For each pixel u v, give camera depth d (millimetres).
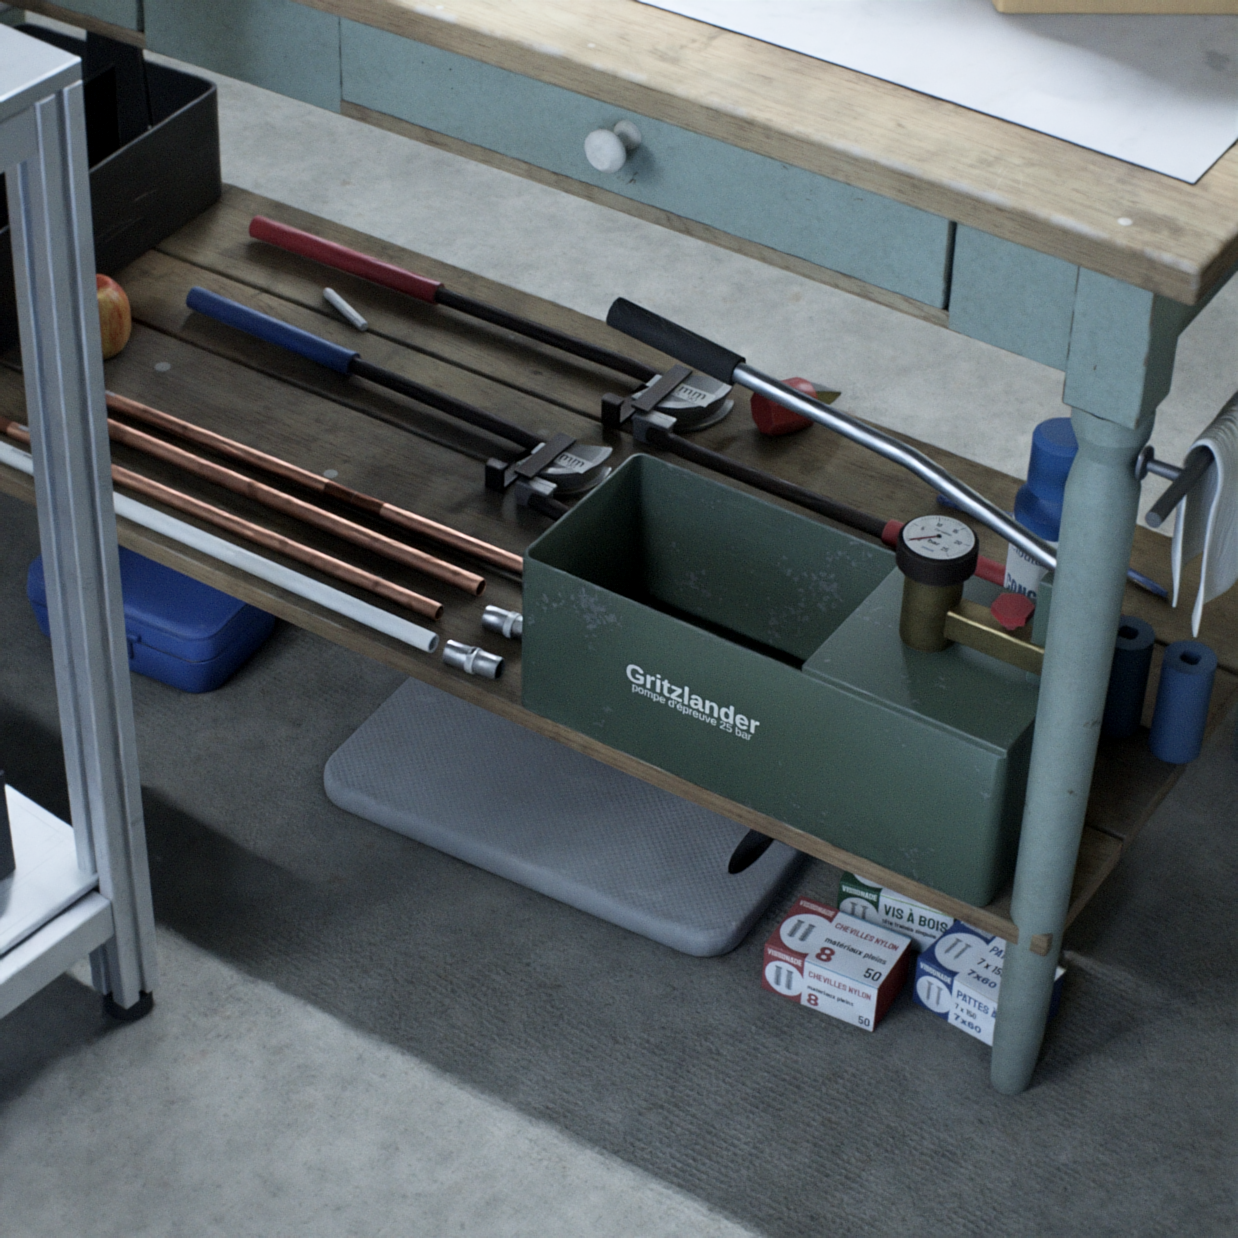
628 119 2084
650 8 2062
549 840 2554
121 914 2337
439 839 2566
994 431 3084
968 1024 2421
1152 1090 2379
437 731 2659
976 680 2239
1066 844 2204
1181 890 2561
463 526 2636
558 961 2482
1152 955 2499
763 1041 2416
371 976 2463
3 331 2813
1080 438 1995
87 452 2094
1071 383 1970
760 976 2473
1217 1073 2394
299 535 2621
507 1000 2446
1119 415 1961
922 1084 2382
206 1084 2364
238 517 2639
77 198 1968
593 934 2508
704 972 2476
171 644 2699
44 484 2104
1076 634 2083
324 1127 2333
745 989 2461
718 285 3286
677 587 2521
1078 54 2024
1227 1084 2384
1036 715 2158
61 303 1999
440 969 2471
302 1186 2284
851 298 3273
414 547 2611
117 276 2941
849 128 1937
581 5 2063
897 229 2005
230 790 2634
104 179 2866
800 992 2442
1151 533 2652
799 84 1982
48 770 2648
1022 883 2240
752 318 3236
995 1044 2352
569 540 2416
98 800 2262
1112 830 2351
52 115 1916
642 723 2377
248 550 2603
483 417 2730
